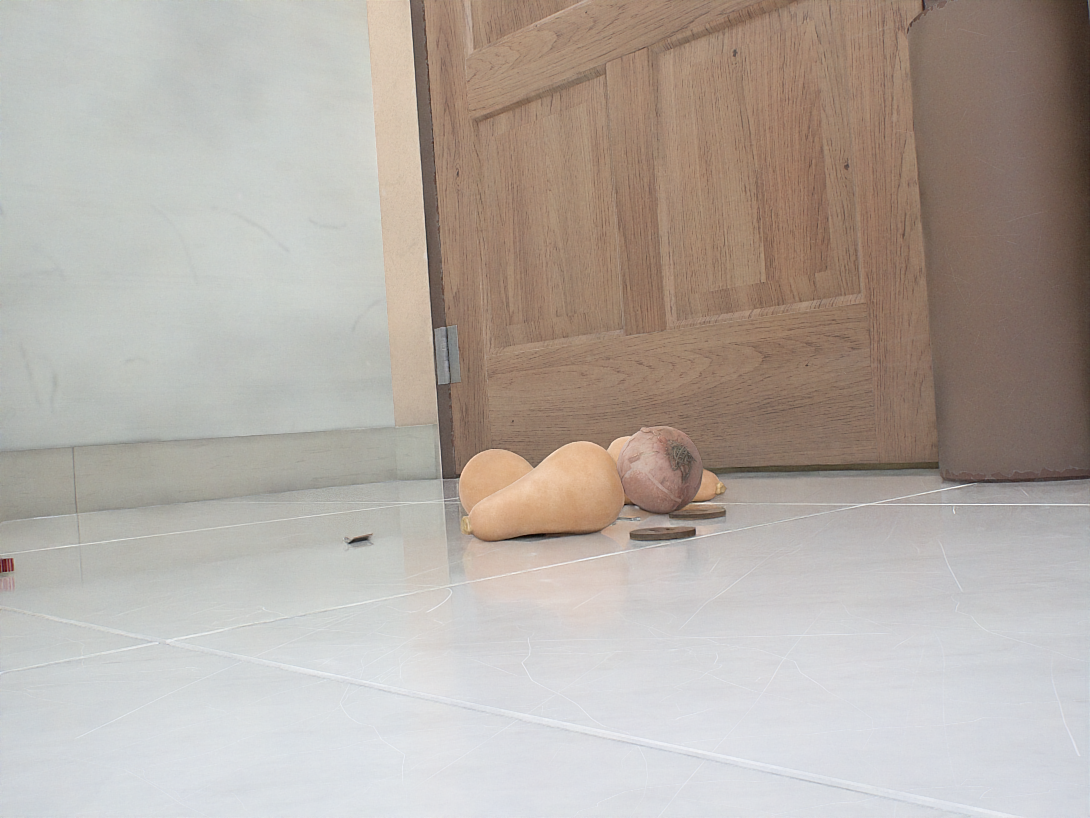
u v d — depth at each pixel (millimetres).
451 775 261
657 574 574
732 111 1483
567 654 390
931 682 316
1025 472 999
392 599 551
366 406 2010
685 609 464
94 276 1675
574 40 1682
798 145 1411
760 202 1456
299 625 492
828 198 1383
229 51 1858
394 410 2051
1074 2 993
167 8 1784
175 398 1754
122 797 262
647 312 1599
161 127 1765
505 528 792
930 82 1058
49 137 1640
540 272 1763
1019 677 315
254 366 1856
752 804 228
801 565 570
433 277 1953
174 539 1025
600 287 1670
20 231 1603
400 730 304
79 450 1633
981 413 1025
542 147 1749
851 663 346
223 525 1166
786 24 1419
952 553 576
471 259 1877
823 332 1390
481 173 1864
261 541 938
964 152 1026
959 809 219
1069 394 986
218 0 1849
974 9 1014
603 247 1665
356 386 1997
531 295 1780
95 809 254
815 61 1389
